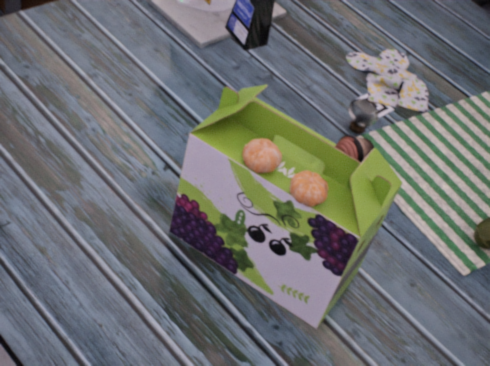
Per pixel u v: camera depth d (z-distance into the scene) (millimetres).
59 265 1333
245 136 1276
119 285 1330
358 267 1420
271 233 1279
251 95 1269
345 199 1224
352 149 1223
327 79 1848
